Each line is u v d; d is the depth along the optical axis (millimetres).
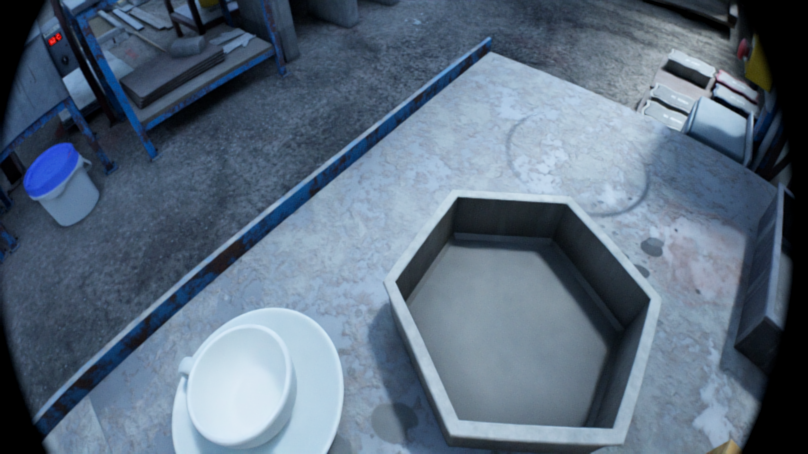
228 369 316
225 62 2058
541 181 473
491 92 607
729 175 463
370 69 2282
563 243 387
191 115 2104
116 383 335
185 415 300
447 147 525
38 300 1348
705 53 2320
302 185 456
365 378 333
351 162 511
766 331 276
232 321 350
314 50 2497
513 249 403
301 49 2522
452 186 477
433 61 2300
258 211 1585
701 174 467
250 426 297
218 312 382
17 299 1352
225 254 405
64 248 1522
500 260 395
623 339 318
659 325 342
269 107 2087
